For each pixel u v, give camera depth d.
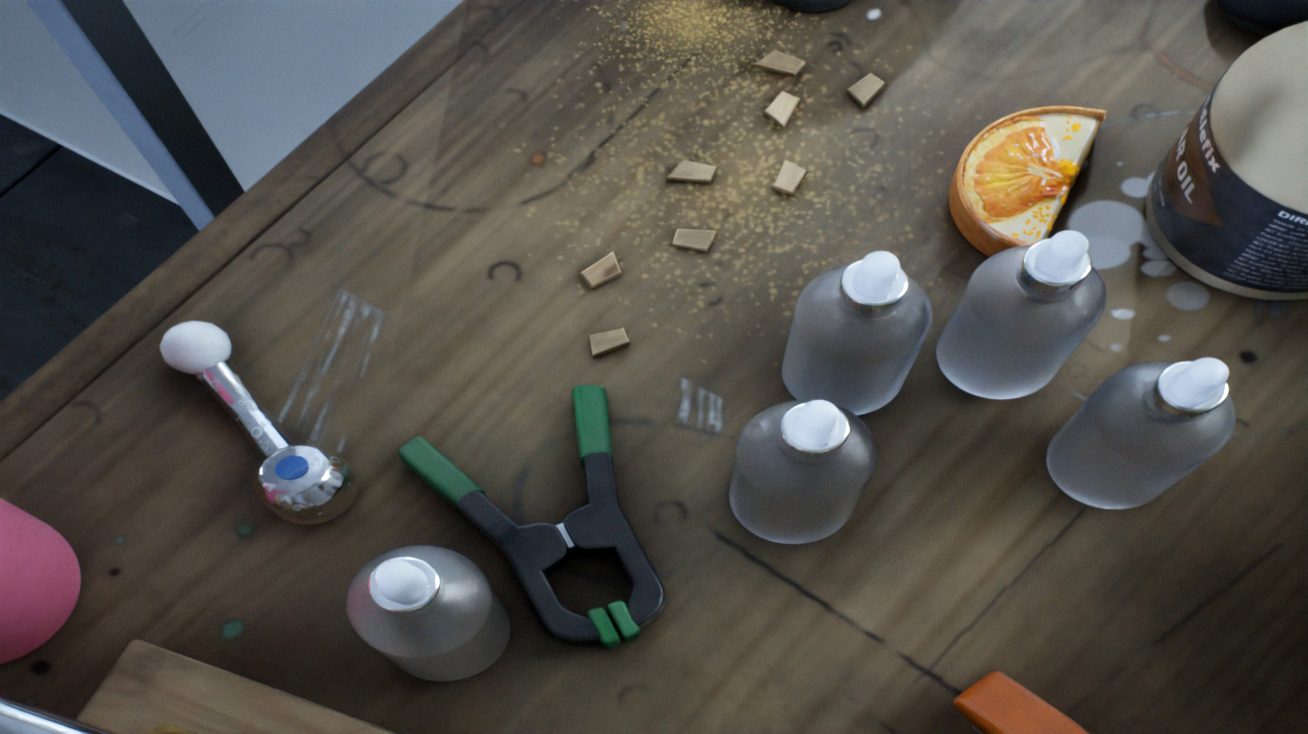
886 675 0.673
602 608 0.666
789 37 0.773
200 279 0.735
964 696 0.643
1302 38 0.627
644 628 0.681
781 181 0.744
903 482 0.700
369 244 0.740
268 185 0.750
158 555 0.693
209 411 0.714
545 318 0.727
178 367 0.701
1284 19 0.753
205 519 0.698
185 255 0.738
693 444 0.707
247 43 1.536
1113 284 0.730
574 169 0.751
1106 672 0.673
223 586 0.688
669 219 0.743
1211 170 0.659
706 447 0.706
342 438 0.709
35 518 0.670
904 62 0.768
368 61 1.529
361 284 0.733
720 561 0.690
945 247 0.737
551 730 0.667
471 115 0.761
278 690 0.640
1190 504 0.696
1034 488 0.699
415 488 0.702
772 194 0.746
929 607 0.682
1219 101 0.646
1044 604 0.683
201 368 0.700
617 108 0.762
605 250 0.738
